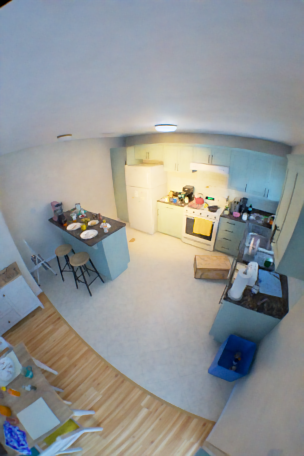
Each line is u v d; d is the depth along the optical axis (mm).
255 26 92
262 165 2303
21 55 115
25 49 102
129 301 2321
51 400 562
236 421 585
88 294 2388
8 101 315
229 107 840
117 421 847
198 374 1361
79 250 2966
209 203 3451
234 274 1534
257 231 2564
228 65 313
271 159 2155
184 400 1096
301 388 332
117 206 4456
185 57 305
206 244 3290
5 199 1931
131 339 1780
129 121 1594
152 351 1645
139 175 3336
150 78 485
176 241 3764
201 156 2856
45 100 486
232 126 1601
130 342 1742
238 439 365
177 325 1970
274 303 1194
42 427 321
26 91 318
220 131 2271
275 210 2759
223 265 2606
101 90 563
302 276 833
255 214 2962
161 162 3736
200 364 1470
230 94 594
